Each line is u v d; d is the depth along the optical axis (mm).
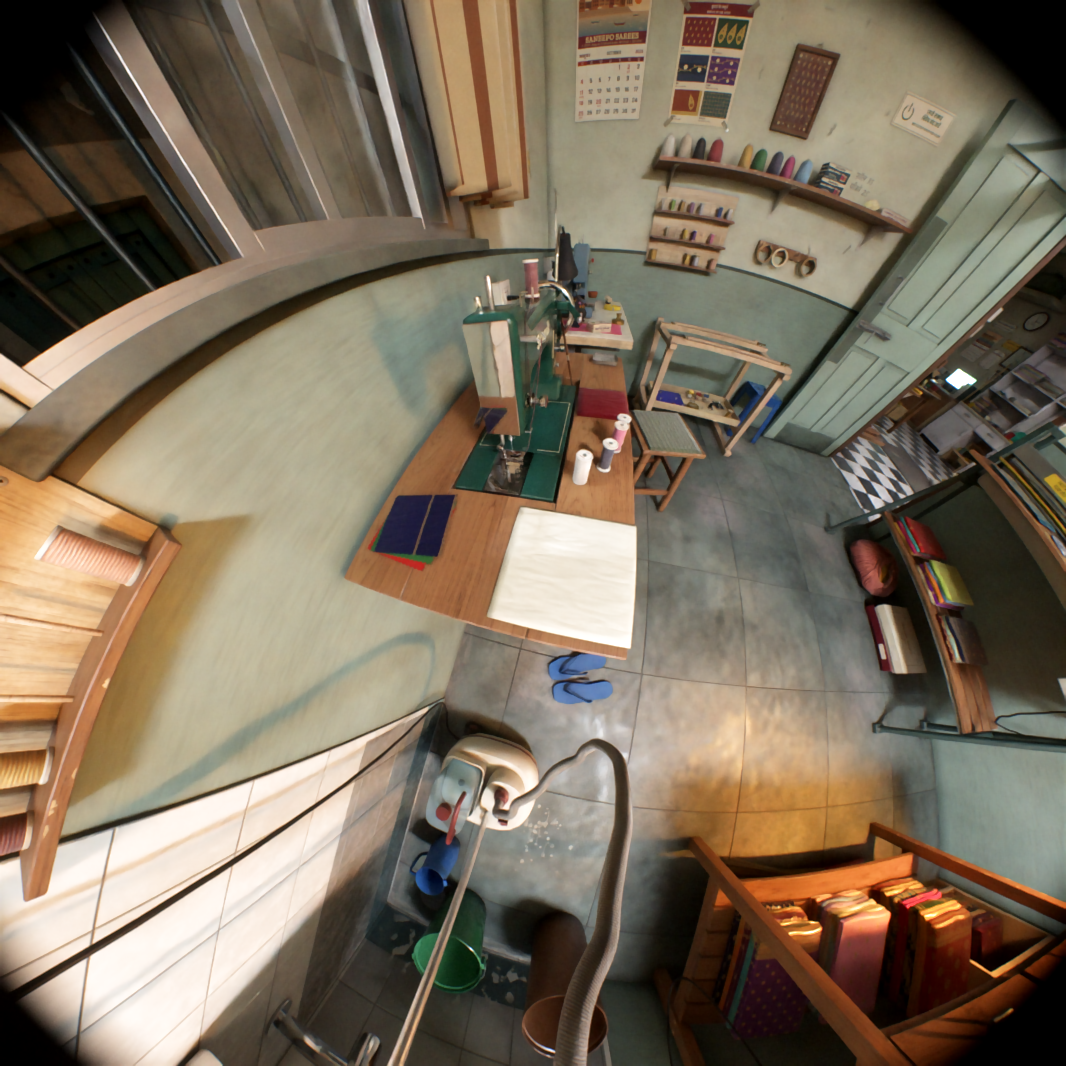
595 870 479
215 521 149
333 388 245
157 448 91
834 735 525
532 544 313
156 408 83
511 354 209
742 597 913
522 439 422
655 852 483
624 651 241
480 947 280
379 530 349
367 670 410
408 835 571
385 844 441
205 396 115
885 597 733
